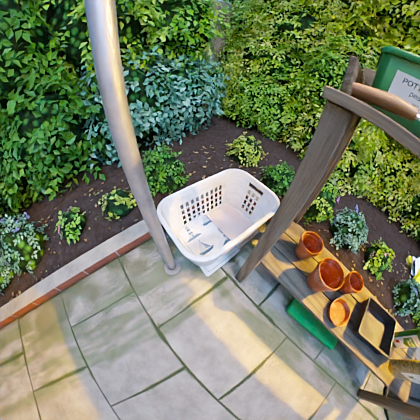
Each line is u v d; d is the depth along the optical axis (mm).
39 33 329
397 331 318
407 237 885
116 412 297
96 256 739
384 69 122
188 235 938
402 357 234
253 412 345
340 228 852
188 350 555
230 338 597
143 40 829
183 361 518
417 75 82
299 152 1625
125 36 662
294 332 596
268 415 326
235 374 482
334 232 884
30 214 898
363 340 336
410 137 88
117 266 790
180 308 682
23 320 446
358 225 760
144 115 1041
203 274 800
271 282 776
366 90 128
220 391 427
